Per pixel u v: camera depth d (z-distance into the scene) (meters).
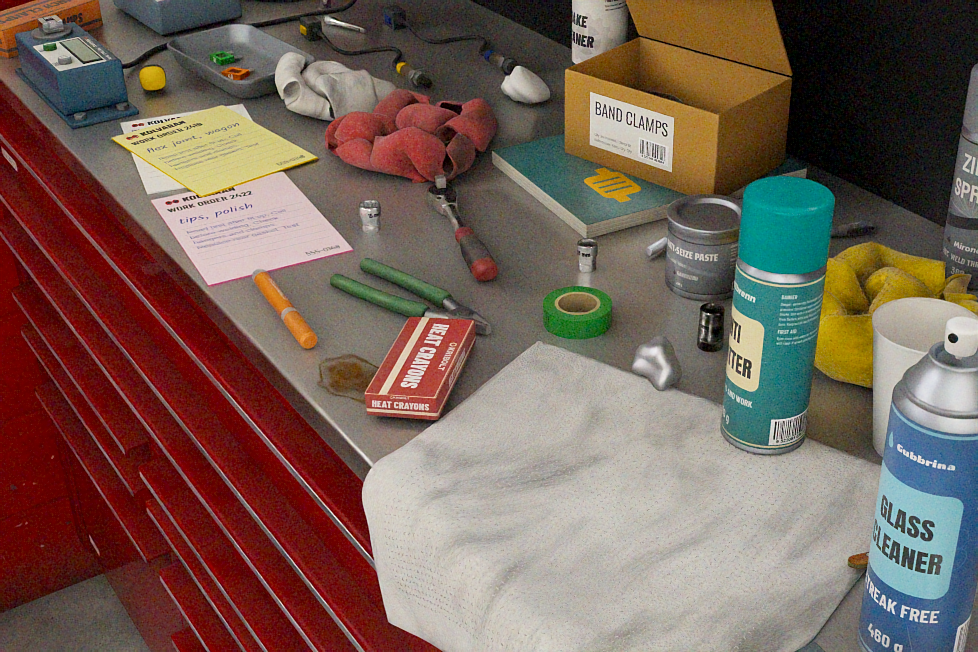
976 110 1.198
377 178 1.526
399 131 1.503
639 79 1.584
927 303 1.056
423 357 1.161
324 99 1.647
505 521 1.011
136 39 1.934
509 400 1.144
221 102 1.727
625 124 1.453
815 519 1.005
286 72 1.650
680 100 1.526
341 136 1.545
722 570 0.960
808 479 1.045
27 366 2.428
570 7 1.826
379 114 1.562
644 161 1.455
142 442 1.819
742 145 1.416
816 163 1.517
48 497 2.565
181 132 1.638
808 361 1.039
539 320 1.257
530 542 0.990
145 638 2.280
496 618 0.930
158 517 1.778
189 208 1.468
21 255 2.032
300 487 1.320
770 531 0.994
